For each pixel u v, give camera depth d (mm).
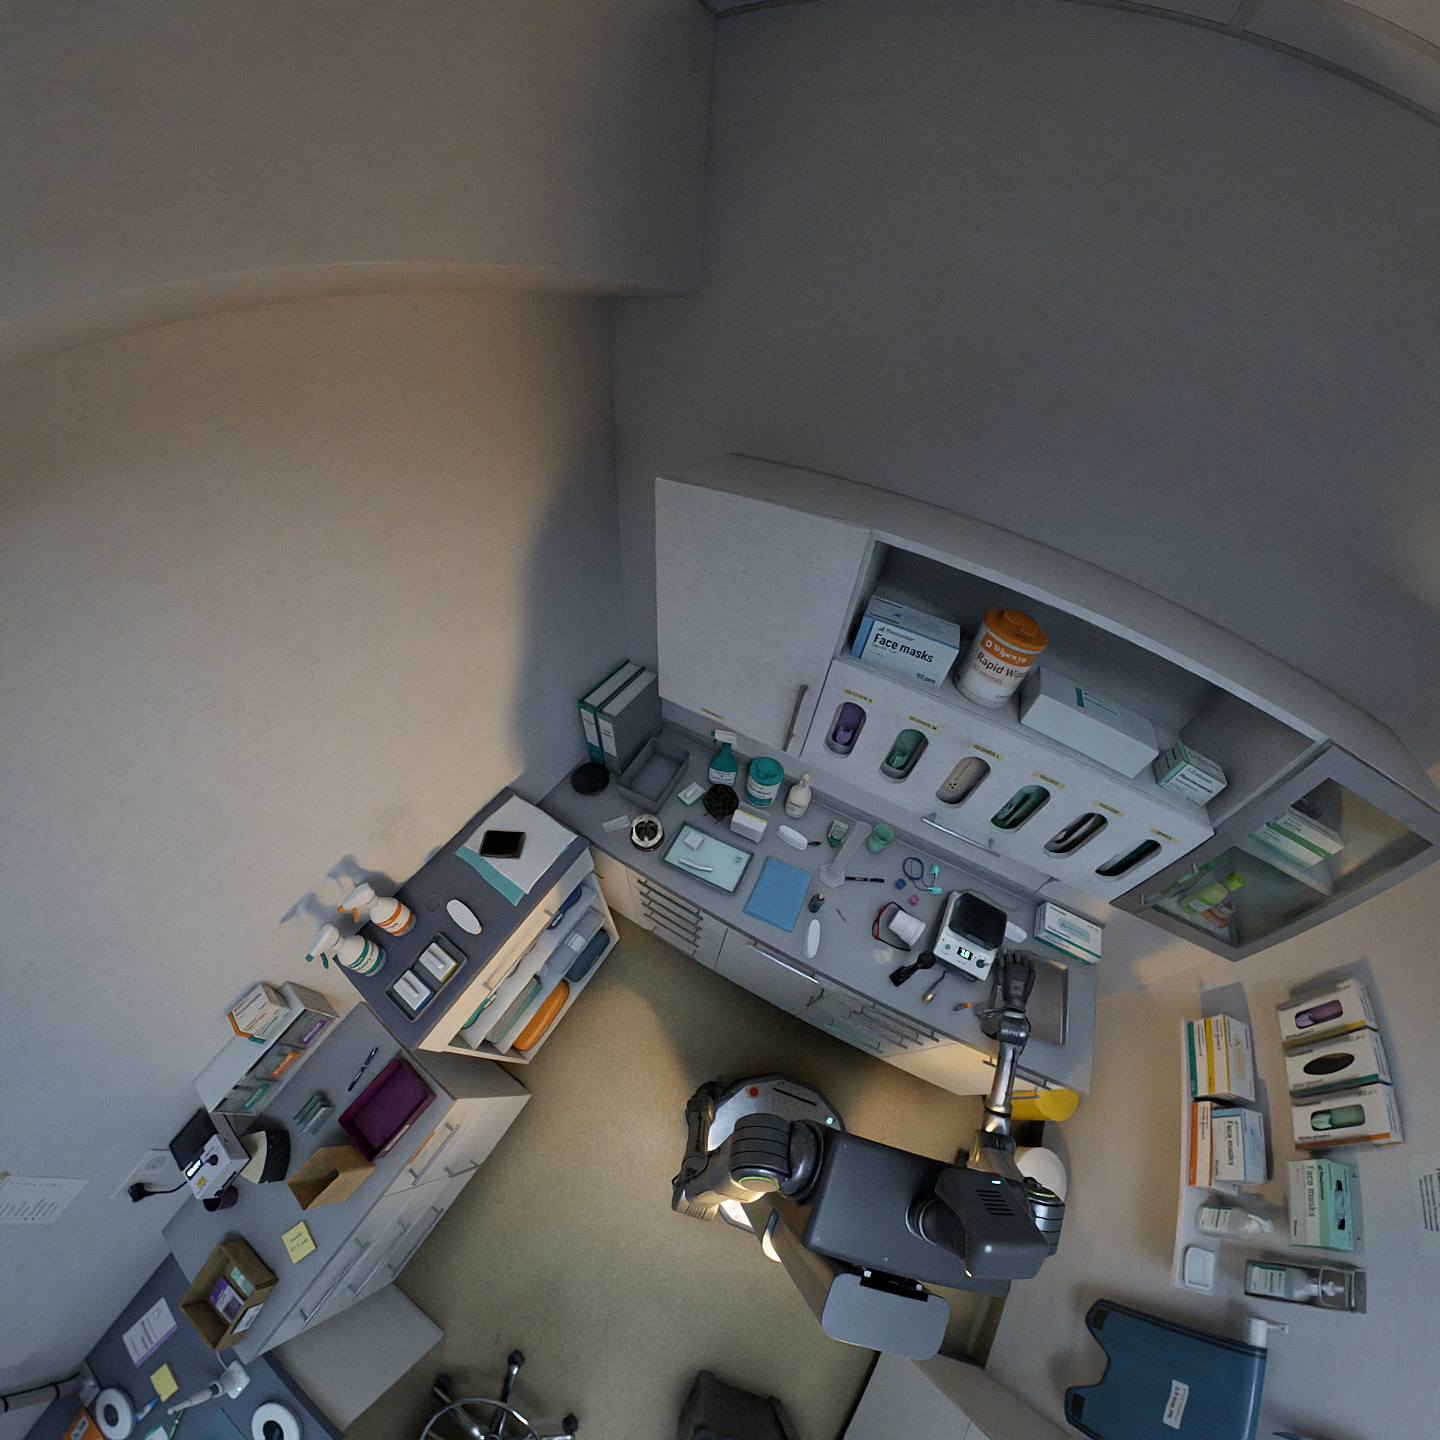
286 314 374
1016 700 793
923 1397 615
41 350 154
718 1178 590
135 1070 454
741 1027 1792
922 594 948
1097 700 691
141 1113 458
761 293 695
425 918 1002
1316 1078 517
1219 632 594
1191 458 509
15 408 169
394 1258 856
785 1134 589
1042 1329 737
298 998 754
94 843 383
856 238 559
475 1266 1035
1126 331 455
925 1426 532
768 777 1470
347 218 254
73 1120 331
